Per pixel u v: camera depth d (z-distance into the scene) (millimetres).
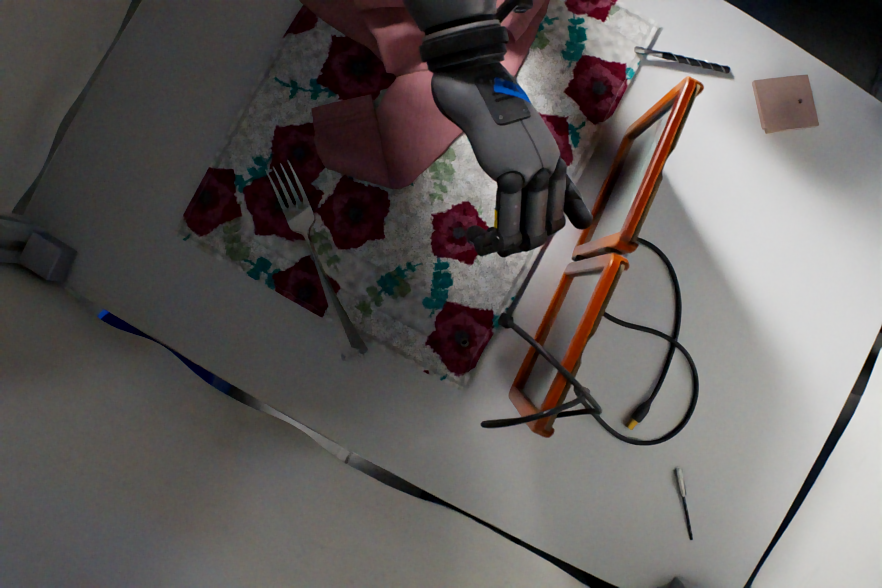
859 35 1618
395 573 496
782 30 1618
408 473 711
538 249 711
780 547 697
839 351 713
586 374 713
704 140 718
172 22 721
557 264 715
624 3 721
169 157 717
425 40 515
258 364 713
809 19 1618
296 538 469
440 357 709
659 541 709
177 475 462
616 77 715
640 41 716
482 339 709
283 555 432
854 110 719
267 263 711
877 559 548
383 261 711
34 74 628
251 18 721
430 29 511
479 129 508
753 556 709
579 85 715
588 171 717
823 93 719
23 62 601
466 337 709
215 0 721
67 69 673
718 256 715
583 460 711
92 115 718
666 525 709
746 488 710
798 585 630
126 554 332
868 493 613
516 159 507
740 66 720
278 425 686
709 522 709
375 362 713
